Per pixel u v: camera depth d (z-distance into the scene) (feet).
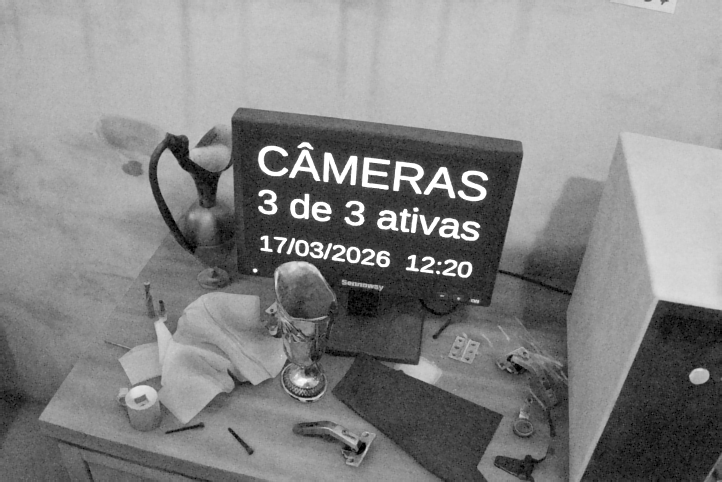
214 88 4.071
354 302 3.764
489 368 3.598
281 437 3.153
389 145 3.074
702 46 3.376
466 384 3.498
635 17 3.374
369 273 3.488
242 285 3.992
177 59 4.007
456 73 3.742
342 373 3.504
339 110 4.001
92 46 4.058
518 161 3.039
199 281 3.972
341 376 3.487
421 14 3.596
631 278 2.626
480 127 3.892
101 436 3.057
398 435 3.159
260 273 3.577
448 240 3.318
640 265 2.527
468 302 3.517
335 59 3.830
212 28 3.858
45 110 4.388
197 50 3.952
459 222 3.254
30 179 4.745
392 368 3.546
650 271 2.395
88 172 4.606
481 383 3.510
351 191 3.231
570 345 3.625
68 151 4.539
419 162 3.102
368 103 3.942
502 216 3.208
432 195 3.190
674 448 2.673
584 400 3.041
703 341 2.350
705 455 2.666
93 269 5.113
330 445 3.138
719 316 2.279
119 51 4.046
